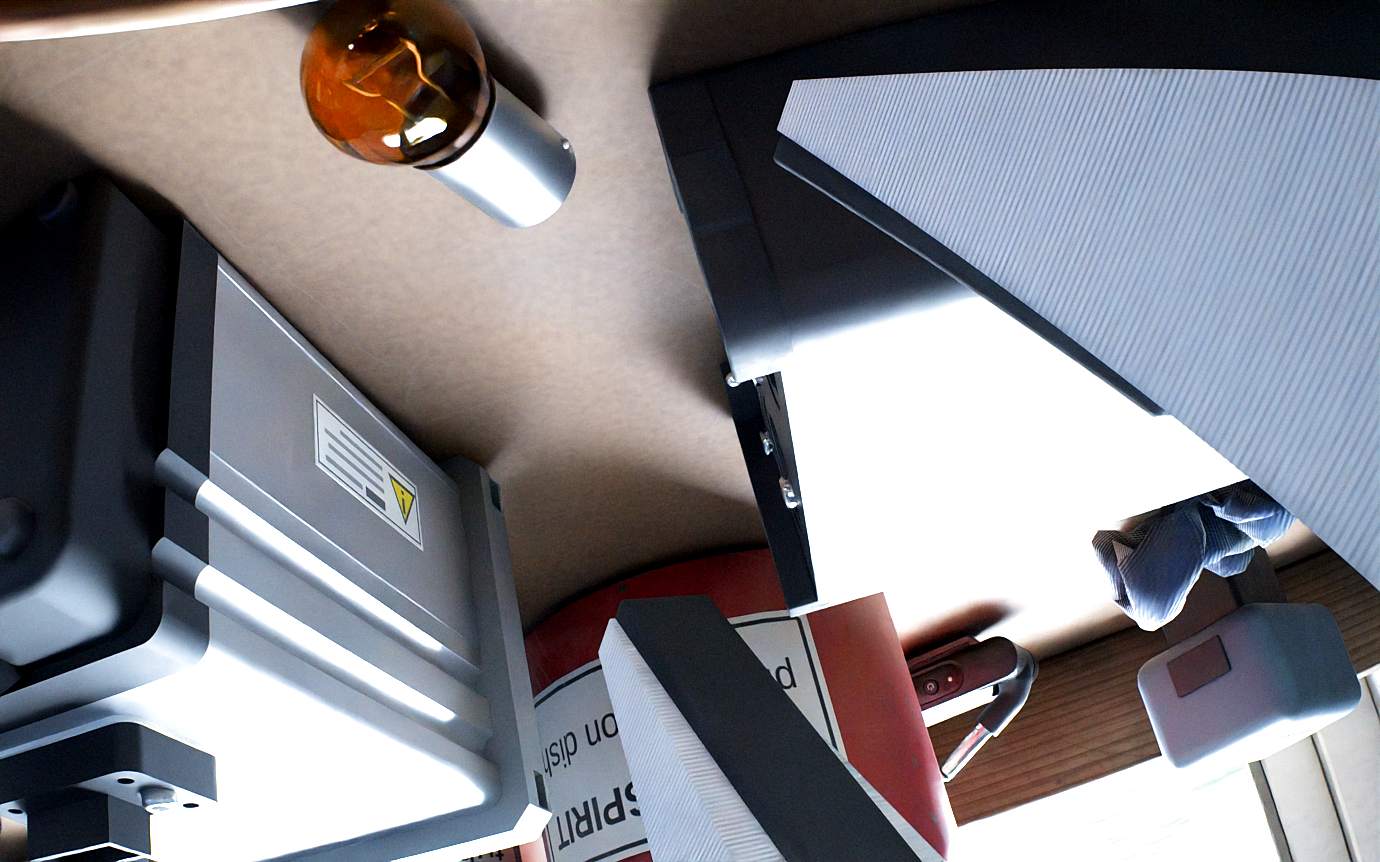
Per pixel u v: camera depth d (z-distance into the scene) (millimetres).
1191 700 374
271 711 147
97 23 61
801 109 67
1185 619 396
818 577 211
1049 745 475
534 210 158
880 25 161
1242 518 311
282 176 161
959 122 54
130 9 61
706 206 146
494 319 203
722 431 255
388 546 193
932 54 154
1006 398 166
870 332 143
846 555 205
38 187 148
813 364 147
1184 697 376
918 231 59
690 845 72
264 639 146
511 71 155
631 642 84
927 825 284
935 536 207
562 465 253
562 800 297
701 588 298
